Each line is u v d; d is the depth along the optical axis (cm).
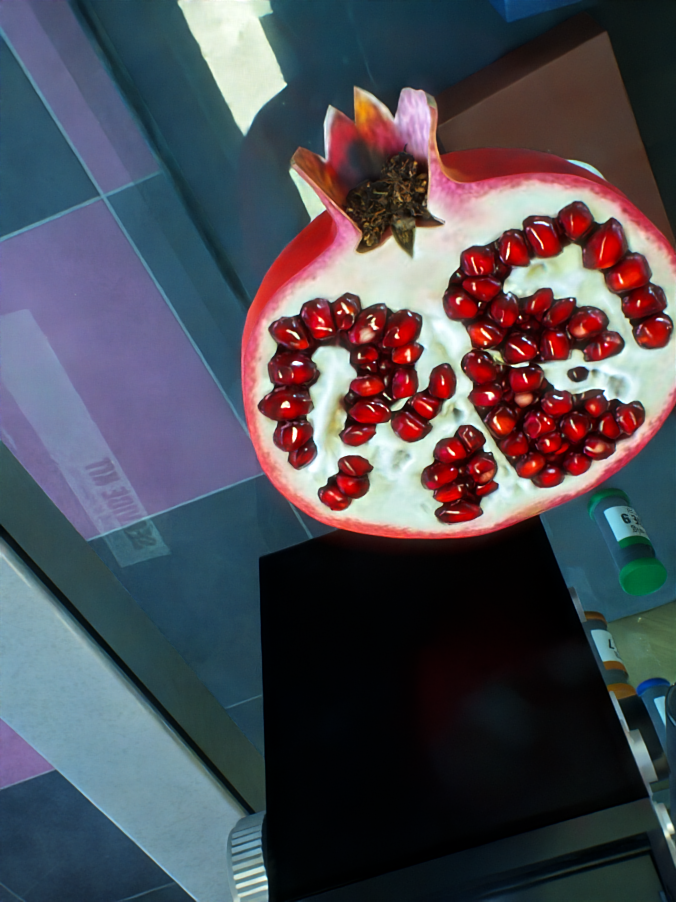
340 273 18.5
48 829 202.3
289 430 20.4
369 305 19.0
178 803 37.8
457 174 18.0
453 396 20.5
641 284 19.1
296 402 20.0
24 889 214.7
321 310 18.8
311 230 19.6
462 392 20.5
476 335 19.6
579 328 19.6
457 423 20.9
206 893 42.0
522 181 17.8
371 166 18.6
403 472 21.6
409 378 20.0
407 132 18.1
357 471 21.3
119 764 35.9
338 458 21.2
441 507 22.4
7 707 33.2
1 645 31.3
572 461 21.8
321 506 22.0
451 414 21.0
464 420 20.9
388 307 19.1
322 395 20.1
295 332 19.0
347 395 20.4
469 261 18.6
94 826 203.6
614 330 20.0
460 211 18.0
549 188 18.0
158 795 37.3
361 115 18.3
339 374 19.9
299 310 18.9
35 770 189.9
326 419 20.5
